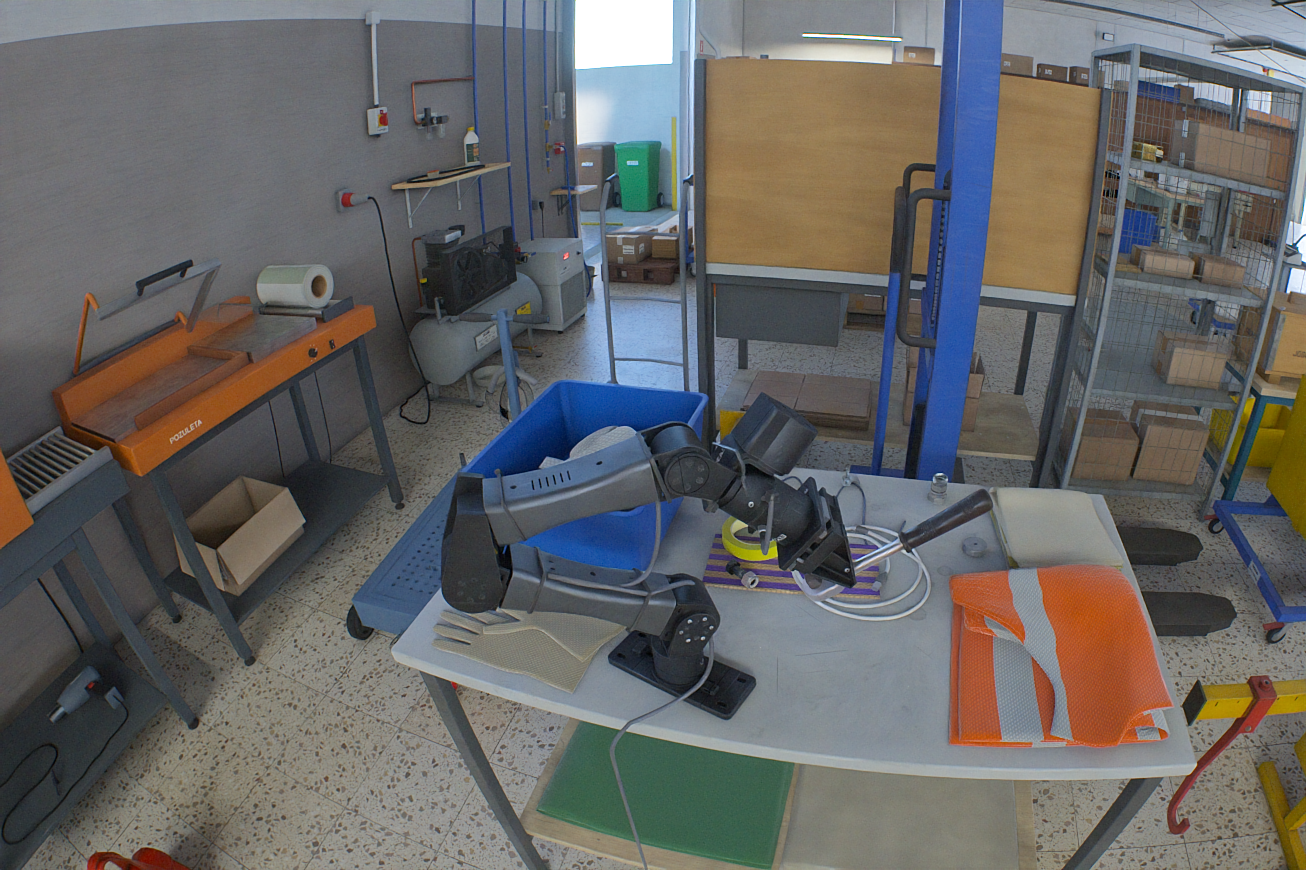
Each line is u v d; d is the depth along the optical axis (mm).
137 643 1136
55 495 938
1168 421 2432
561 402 1272
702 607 740
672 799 1197
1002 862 1038
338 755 1360
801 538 718
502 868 1171
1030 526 1074
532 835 1114
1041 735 694
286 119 2157
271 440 2334
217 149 1833
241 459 2159
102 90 1257
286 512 1862
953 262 1449
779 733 733
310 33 2150
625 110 8116
